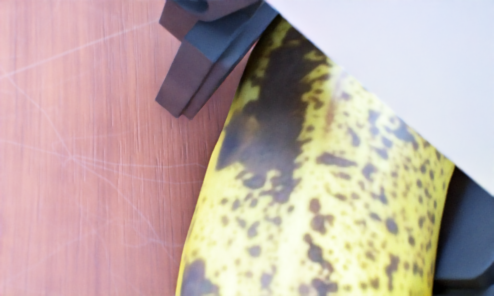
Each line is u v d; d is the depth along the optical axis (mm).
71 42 142
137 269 132
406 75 59
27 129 134
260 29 105
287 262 105
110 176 136
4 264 125
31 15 141
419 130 69
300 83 120
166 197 139
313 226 107
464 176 141
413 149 118
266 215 109
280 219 108
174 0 101
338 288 104
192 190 141
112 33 146
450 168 127
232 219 112
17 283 125
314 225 107
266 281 105
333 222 107
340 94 116
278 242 107
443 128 63
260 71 125
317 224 107
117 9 148
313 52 123
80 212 132
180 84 119
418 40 52
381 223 110
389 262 109
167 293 133
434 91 58
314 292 103
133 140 140
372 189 111
